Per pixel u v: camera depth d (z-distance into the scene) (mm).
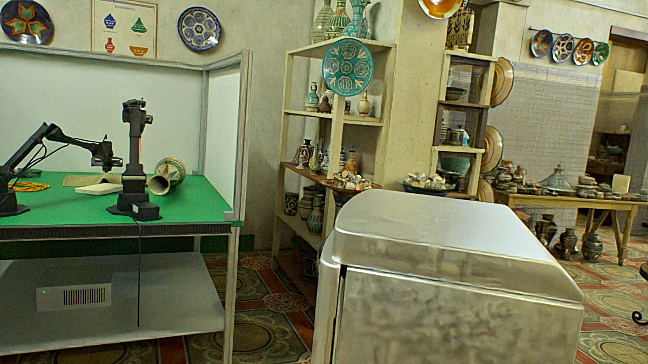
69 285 2114
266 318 2704
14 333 1889
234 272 2009
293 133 3847
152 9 3271
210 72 2862
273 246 3480
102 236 1733
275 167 3844
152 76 2822
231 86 2243
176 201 2220
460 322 1100
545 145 4933
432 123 2633
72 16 3103
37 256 2931
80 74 2671
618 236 4462
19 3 2948
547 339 1056
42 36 3033
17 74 2553
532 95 4732
